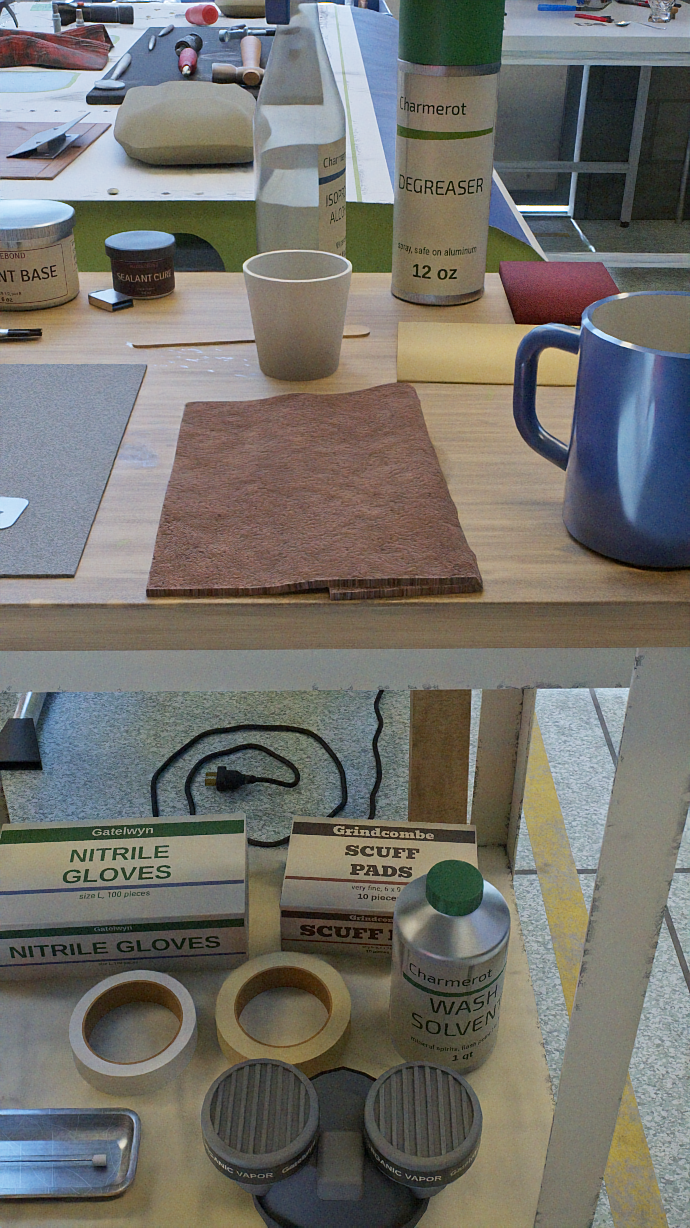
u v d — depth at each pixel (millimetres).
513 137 4053
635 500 463
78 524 506
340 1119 792
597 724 1665
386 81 1382
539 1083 891
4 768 1569
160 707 1691
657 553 473
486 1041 887
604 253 2975
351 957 993
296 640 469
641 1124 1131
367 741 1629
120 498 531
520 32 2713
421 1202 791
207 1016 940
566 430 601
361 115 1162
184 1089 884
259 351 659
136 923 941
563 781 1560
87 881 971
